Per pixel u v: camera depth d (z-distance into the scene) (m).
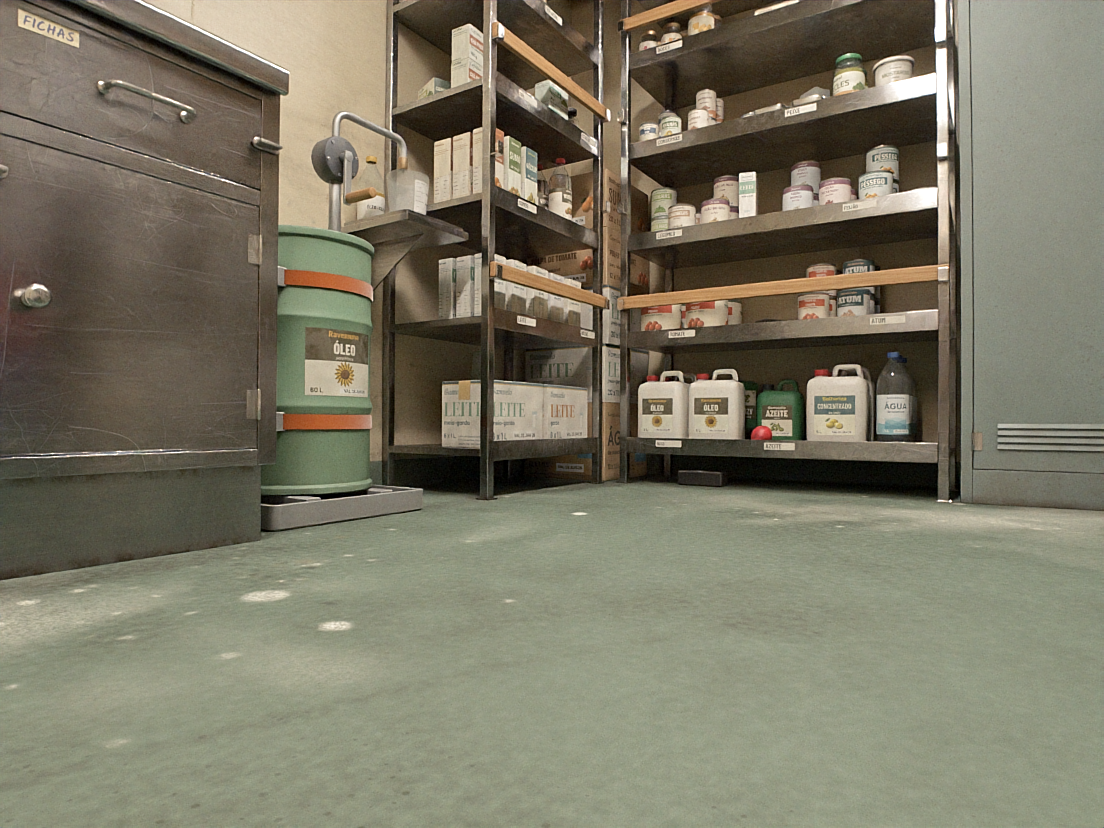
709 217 2.467
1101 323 1.818
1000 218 1.948
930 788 0.434
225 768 0.456
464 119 2.299
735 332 2.383
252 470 1.310
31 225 0.960
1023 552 1.233
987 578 1.027
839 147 2.504
